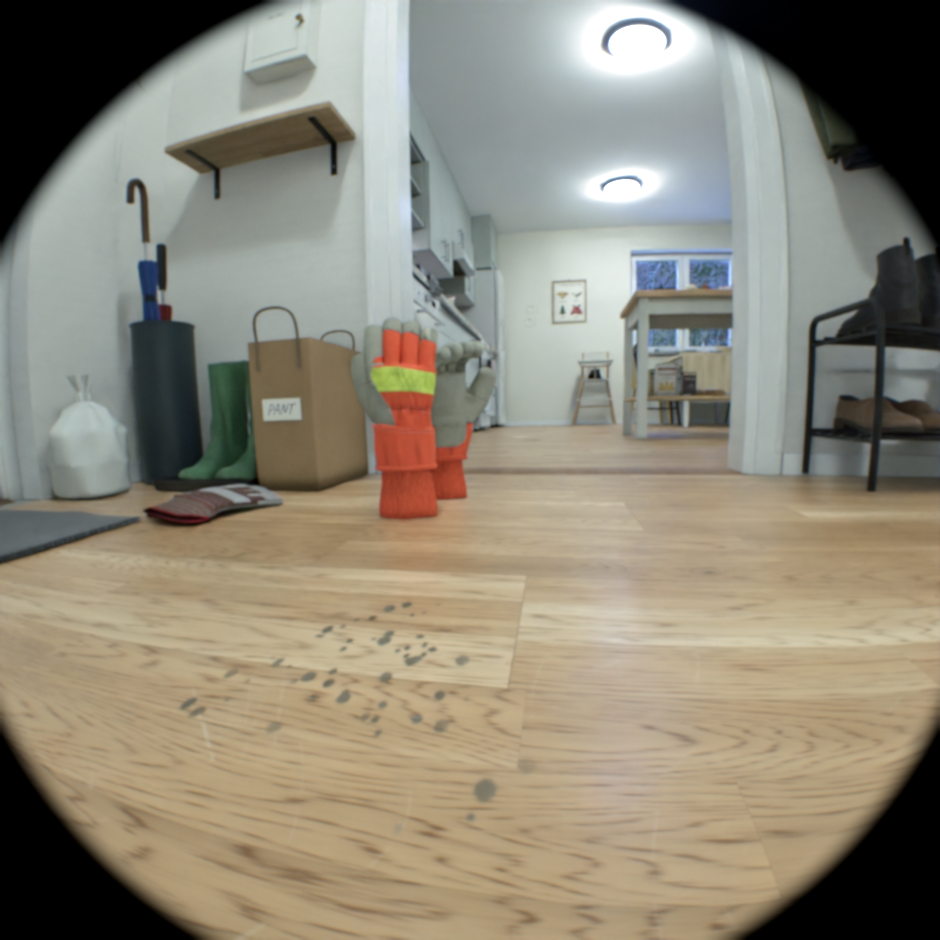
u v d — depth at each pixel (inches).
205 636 14.35
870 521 26.37
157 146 52.00
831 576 17.90
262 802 7.81
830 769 7.82
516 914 5.76
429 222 134.35
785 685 10.84
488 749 9.33
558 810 7.66
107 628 14.62
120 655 12.88
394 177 49.11
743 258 45.27
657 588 17.73
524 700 11.00
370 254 50.37
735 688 10.94
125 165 47.62
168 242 55.46
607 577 19.10
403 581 19.18
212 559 22.54
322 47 47.74
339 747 9.40
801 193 41.74
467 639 14.13
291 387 41.41
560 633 14.36
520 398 240.09
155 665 12.44
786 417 45.87
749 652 12.59
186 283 55.90
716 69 100.06
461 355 35.13
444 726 10.07
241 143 47.48
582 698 10.98
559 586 18.25
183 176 53.60
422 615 15.89
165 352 48.33
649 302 104.14
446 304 111.62
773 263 43.20
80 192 42.16
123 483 43.32
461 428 36.09
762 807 7.24
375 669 12.51
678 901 5.71
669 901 5.73
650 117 126.72
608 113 126.08
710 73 102.30
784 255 42.64
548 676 12.00
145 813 7.22
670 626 14.53
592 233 220.13
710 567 19.83
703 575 18.91
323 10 46.75
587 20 87.67
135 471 52.97
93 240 45.20
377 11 45.41
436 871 6.52
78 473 39.30
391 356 29.18
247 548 24.45
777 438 45.76
